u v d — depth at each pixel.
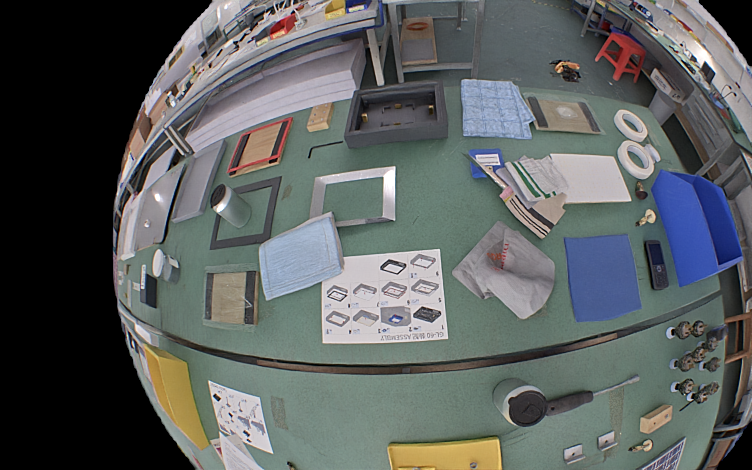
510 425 0.417
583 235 0.551
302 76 1.612
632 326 1.231
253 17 3.296
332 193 0.570
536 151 0.625
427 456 0.389
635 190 0.602
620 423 0.406
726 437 0.531
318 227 0.511
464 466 0.382
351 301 0.490
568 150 0.632
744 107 0.823
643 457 0.360
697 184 0.565
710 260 0.400
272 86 1.596
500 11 2.462
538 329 0.482
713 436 0.807
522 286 0.440
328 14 1.049
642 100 1.945
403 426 0.412
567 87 1.872
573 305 0.494
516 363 0.460
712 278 0.522
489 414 0.425
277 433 0.376
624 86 1.995
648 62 1.836
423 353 0.463
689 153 1.751
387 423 0.413
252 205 0.557
